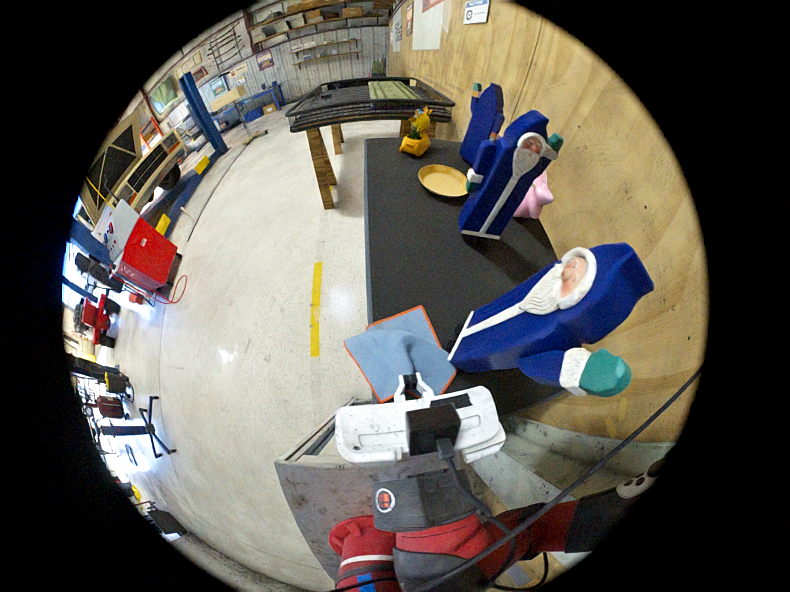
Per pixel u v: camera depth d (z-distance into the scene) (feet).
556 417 1.317
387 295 1.156
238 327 3.635
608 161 0.483
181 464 2.062
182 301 3.858
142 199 2.694
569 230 1.209
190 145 9.009
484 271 1.209
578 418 0.999
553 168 1.150
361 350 1.049
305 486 0.706
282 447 2.825
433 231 1.312
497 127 1.020
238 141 7.683
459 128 2.764
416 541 0.230
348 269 4.055
